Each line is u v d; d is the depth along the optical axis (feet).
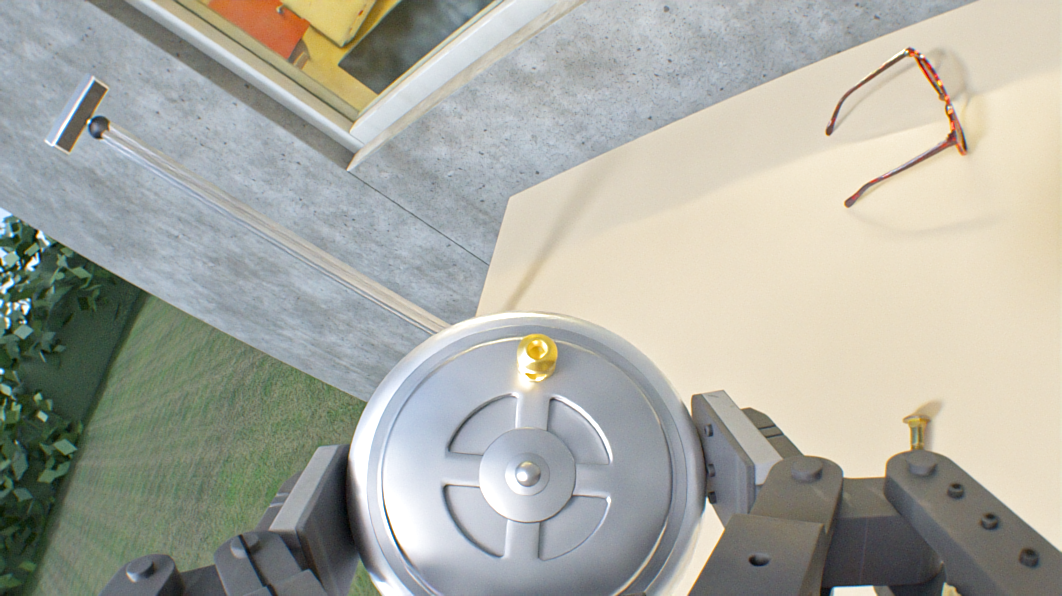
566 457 0.403
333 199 4.391
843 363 1.715
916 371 1.537
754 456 0.349
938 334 1.532
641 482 0.400
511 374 0.425
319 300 5.888
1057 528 1.100
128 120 3.925
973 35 1.804
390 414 0.423
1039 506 1.150
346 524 0.414
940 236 1.643
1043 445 1.201
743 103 2.542
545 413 0.416
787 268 2.013
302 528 0.340
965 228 1.590
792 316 1.917
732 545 0.245
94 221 5.362
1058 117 1.469
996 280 1.459
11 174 4.843
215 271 5.786
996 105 1.647
